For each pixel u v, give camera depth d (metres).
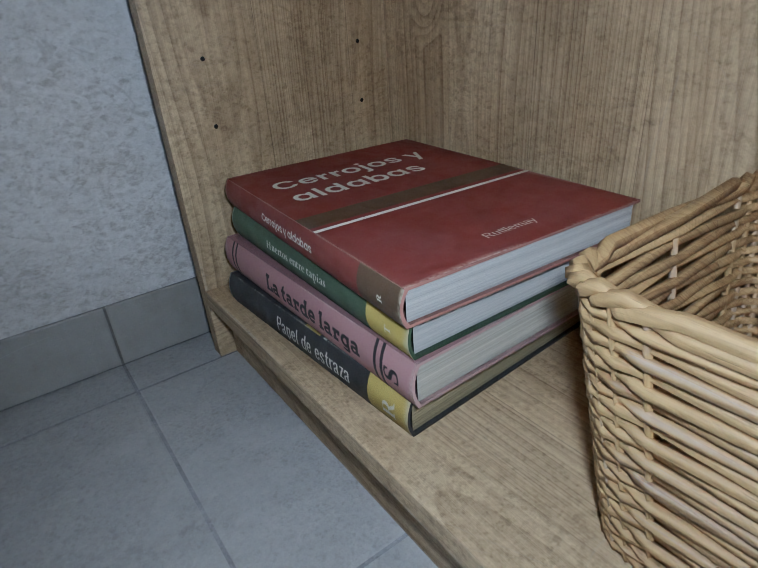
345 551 0.405
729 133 0.370
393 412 0.382
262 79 0.559
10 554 0.422
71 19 0.503
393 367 0.358
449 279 0.330
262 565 0.399
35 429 0.551
